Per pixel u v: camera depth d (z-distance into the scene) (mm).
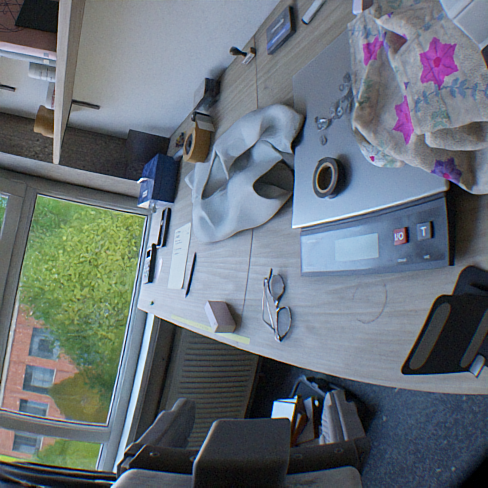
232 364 1572
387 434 611
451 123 208
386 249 309
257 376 1578
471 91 185
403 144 285
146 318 1849
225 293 746
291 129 550
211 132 1112
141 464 99
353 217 379
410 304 259
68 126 1773
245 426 93
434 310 143
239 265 723
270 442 77
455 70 205
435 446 360
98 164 1725
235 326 647
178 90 1283
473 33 157
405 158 277
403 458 455
